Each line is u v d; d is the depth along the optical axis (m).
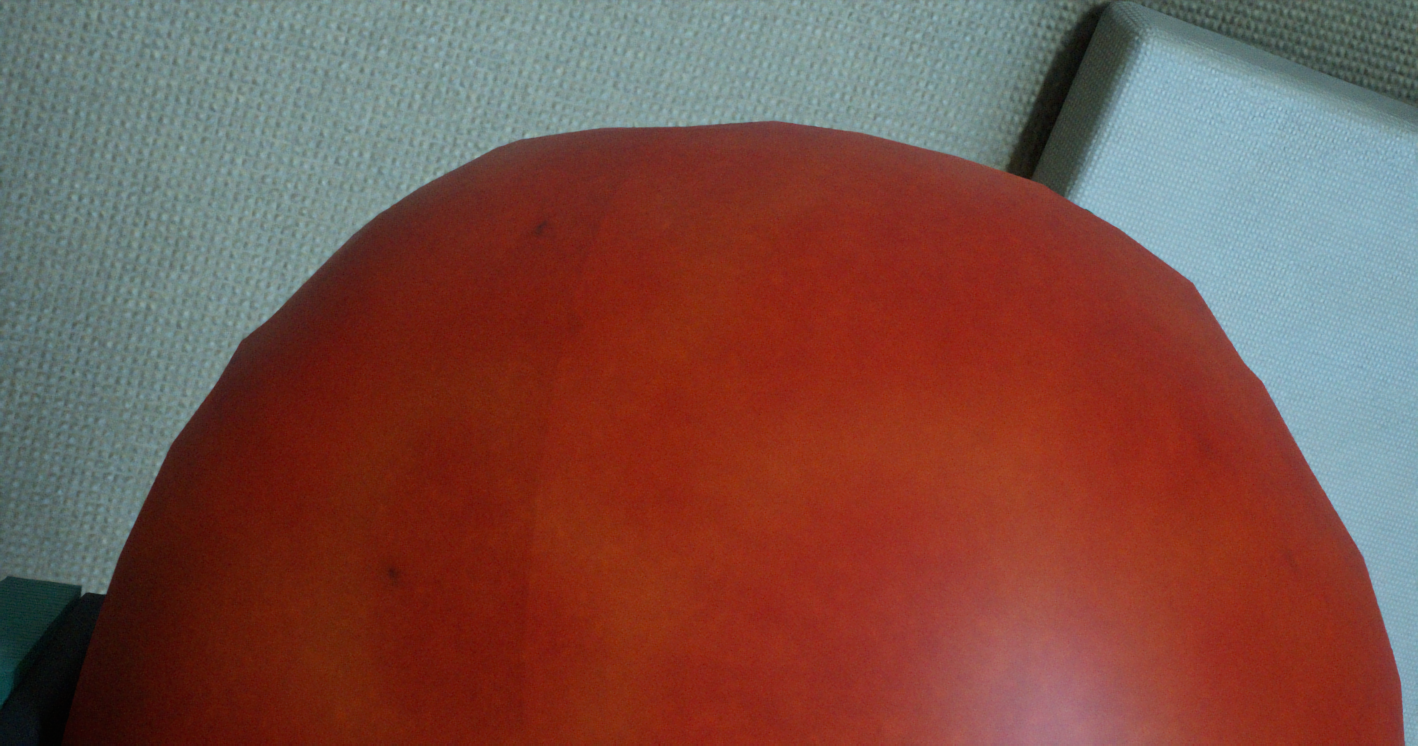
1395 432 0.259
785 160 0.099
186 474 0.099
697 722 0.086
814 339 0.090
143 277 0.223
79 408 0.226
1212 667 0.089
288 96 0.219
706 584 0.087
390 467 0.092
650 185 0.097
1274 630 0.092
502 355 0.092
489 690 0.088
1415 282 0.252
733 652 0.086
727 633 0.086
